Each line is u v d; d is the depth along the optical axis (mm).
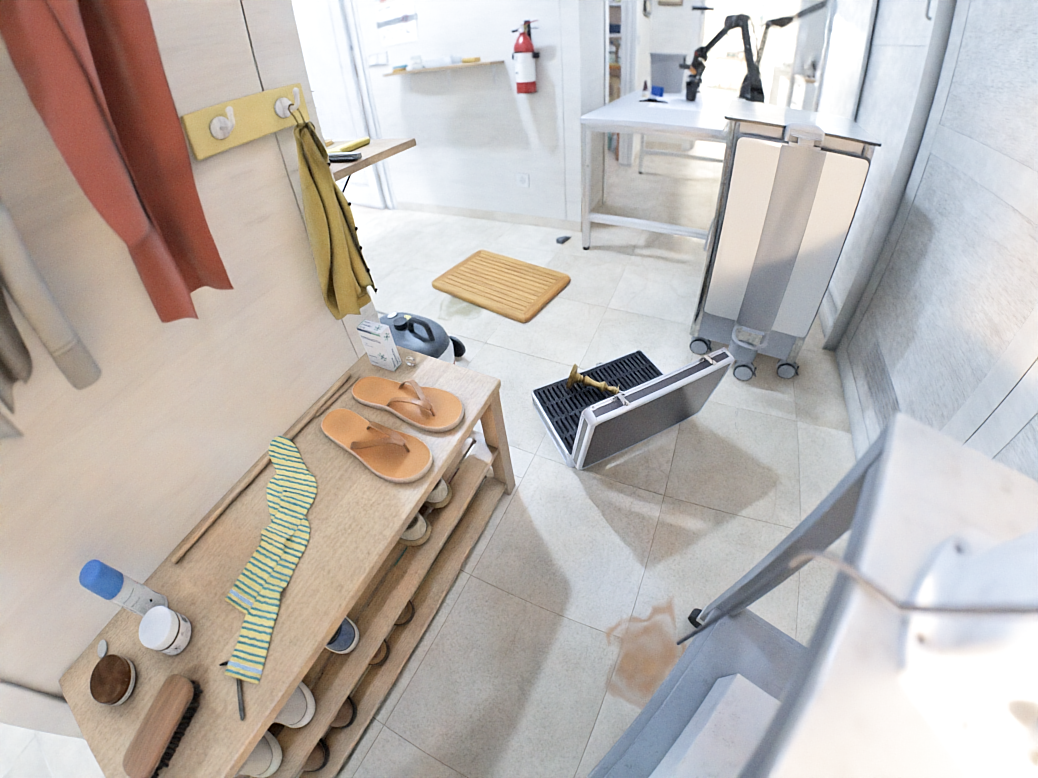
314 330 746
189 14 382
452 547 860
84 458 361
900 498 220
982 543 168
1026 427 398
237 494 577
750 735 356
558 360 1481
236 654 369
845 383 1199
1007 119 496
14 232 213
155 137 359
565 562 882
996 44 497
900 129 988
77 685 274
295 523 543
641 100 2164
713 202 2674
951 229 706
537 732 574
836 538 347
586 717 593
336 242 657
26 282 225
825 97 1764
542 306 1744
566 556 895
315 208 610
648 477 1059
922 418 712
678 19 3145
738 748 345
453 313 1764
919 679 122
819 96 1875
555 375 1419
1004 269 512
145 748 227
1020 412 418
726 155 1014
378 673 620
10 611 237
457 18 1873
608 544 912
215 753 265
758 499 956
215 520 537
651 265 1999
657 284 1854
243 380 608
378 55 2179
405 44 2078
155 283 408
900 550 191
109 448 396
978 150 598
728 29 1711
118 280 393
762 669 486
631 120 1653
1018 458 399
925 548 186
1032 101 420
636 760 406
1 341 215
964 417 563
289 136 598
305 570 486
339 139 2751
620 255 2100
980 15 532
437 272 2072
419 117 2346
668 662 665
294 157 619
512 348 1552
